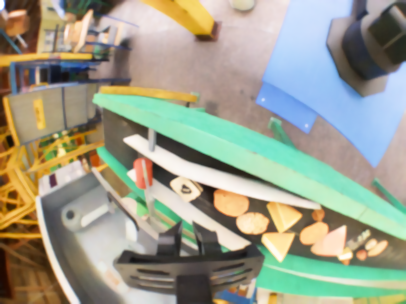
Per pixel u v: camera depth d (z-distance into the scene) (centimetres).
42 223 8.7
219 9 77.6
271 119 97.9
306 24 13.8
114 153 61.6
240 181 29.3
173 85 129.5
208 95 117.0
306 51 17.0
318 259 27.2
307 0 10.1
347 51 10.4
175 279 7.6
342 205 16.1
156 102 46.5
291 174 21.1
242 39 84.0
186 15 56.2
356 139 16.5
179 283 6.7
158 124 31.8
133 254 8.8
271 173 23.0
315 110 20.9
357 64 9.5
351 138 17.3
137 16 114.7
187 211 40.3
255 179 31.0
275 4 54.5
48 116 62.1
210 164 35.5
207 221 40.0
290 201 21.7
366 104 12.6
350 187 19.7
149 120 32.9
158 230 24.4
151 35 118.4
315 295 24.0
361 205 13.1
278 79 22.9
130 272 6.9
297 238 29.8
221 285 8.3
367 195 17.3
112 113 51.4
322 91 18.6
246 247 10.8
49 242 7.4
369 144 14.3
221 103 114.2
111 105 41.1
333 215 22.2
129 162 55.4
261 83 92.7
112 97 44.7
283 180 22.1
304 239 26.4
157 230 24.7
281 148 30.8
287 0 47.0
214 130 29.2
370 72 7.8
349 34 7.7
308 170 22.3
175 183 38.1
